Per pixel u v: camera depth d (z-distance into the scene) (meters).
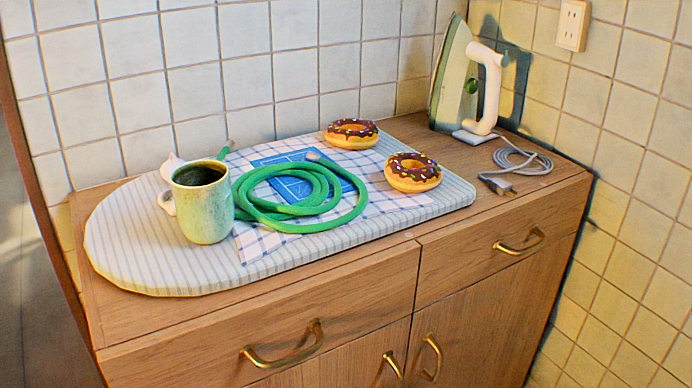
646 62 0.770
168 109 0.862
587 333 1.045
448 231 0.732
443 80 1.014
